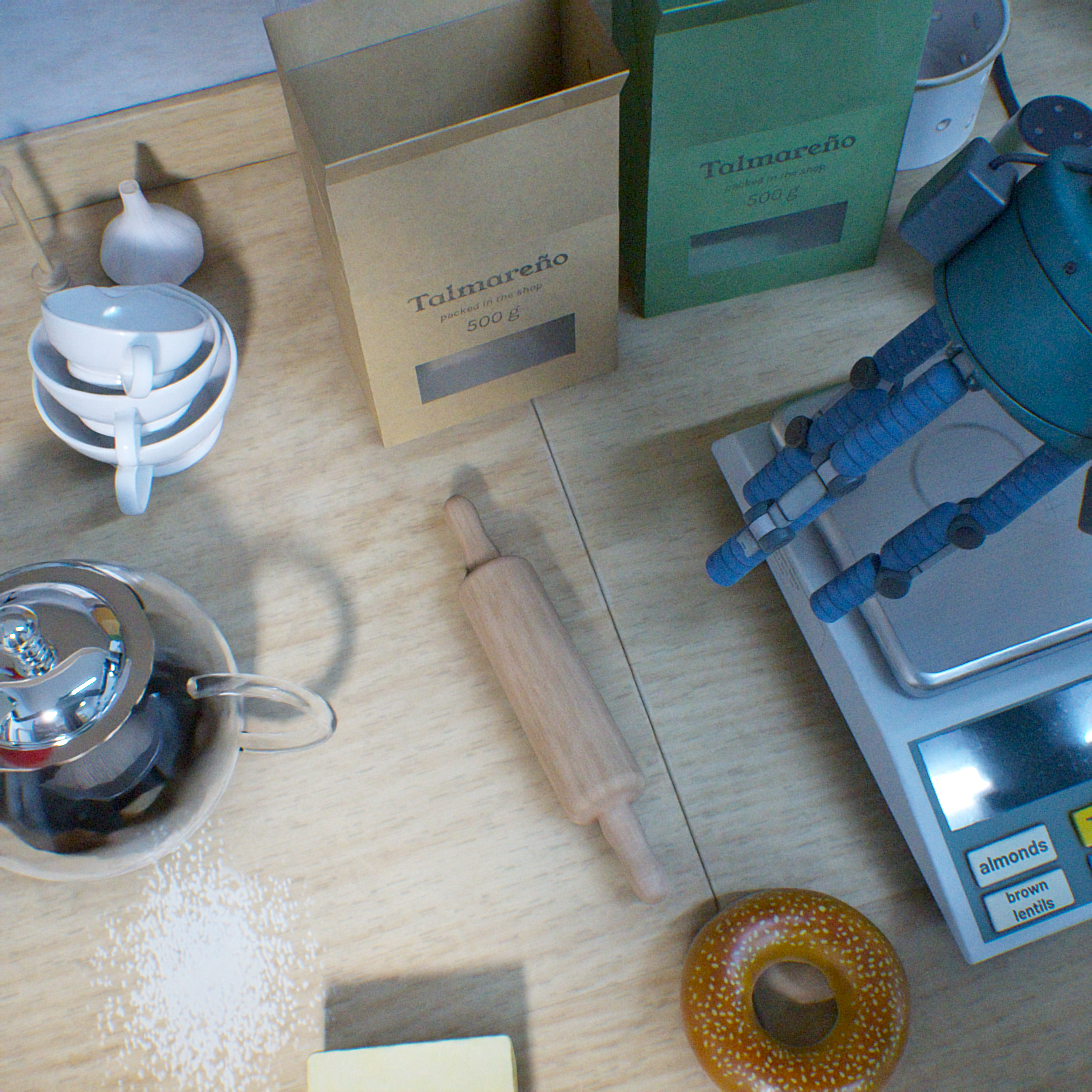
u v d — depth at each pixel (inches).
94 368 31.63
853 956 27.72
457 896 29.85
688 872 29.88
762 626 32.27
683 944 29.23
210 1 35.00
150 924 29.84
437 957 29.31
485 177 28.60
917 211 22.11
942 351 31.18
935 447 30.09
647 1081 28.09
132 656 27.54
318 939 29.57
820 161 32.85
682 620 32.41
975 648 28.06
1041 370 21.29
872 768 29.53
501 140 27.95
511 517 33.76
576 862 30.06
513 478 34.23
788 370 35.27
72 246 37.88
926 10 29.83
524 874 30.00
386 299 30.45
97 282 37.32
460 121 31.31
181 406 32.57
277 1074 28.42
